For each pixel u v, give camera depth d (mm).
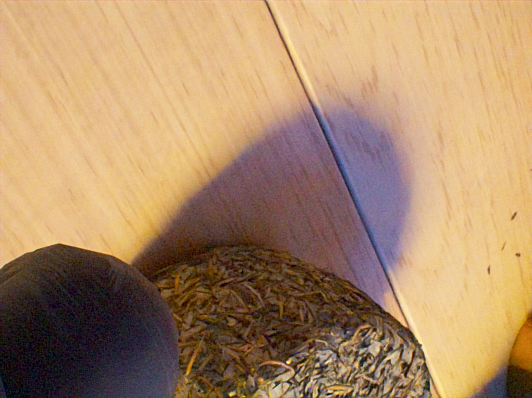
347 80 417
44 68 339
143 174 375
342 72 414
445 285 496
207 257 391
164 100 370
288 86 401
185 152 383
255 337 362
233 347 359
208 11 369
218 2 370
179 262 398
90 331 114
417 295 487
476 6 446
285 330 362
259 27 384
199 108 380
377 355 379
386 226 459
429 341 503
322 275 394
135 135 368
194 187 391
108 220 373
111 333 115
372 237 458
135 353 116
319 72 407
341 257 449
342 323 370
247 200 408
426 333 500
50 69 341
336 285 391
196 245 400
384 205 454
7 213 349
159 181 381
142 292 119
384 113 435
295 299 375
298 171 418
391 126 440
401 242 468
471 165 478
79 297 115
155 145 374
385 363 385
